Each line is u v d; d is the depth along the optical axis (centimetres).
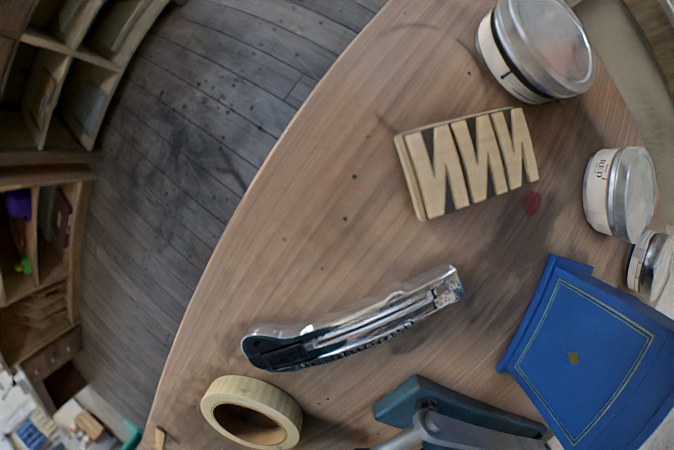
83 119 78.1
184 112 87.8
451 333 16.5
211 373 19.1
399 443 11.1
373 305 14.6
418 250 15.4
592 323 8.8
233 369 18.7
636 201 8.3
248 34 79.5
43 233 91.5
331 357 15.9
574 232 14.1
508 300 15.6
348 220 15.3
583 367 8.2
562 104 12.1
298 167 14.9
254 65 82.4
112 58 71.3
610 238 13.7
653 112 8.9
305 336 15.4
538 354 12.9
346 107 13.9
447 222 14.9
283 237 15.8
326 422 19.5
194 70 83.7
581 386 7.6
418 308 14.6
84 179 87.1
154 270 104.2
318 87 13.8
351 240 15.5
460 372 17.3
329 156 14.6
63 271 95.6
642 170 7.7
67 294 104.9
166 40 80.6
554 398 9.3
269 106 85.7
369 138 14.2
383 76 13.3
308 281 16.3
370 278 16.0
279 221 15.6
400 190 14.7
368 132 14.2
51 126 69.2
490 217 14.6
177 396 20.9
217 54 81.8
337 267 16.0
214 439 22.5
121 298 111.5
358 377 17.8
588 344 8.5
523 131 11.0
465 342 16.6
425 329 16.5
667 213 13.1
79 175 84.7
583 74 7.4
